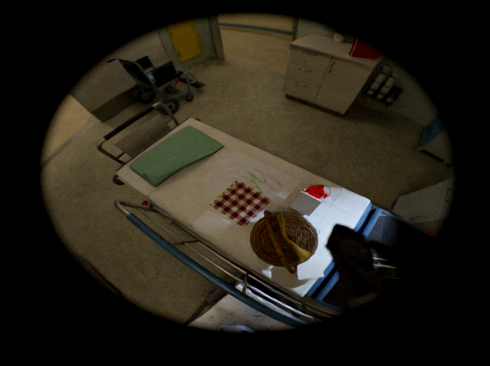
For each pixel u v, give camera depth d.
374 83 1.818
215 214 0.828
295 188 0.880
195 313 0.863
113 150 2.056
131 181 0.928
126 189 1.786
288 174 0.920
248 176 0.922
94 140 2.161
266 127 2.140
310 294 0.647
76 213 1.659
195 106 2.381
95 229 1.575
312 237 0.596
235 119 2.225
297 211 0.823
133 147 1.035
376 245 0.196
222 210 0.834
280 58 3.007
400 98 1.902
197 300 1.267
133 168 0.953
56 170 1.950
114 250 1.475
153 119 1.014
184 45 2.430
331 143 1.990
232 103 2.381
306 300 0.702
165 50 2.240
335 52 1.465
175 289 1.312
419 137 2.012
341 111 2.048
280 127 2.133
